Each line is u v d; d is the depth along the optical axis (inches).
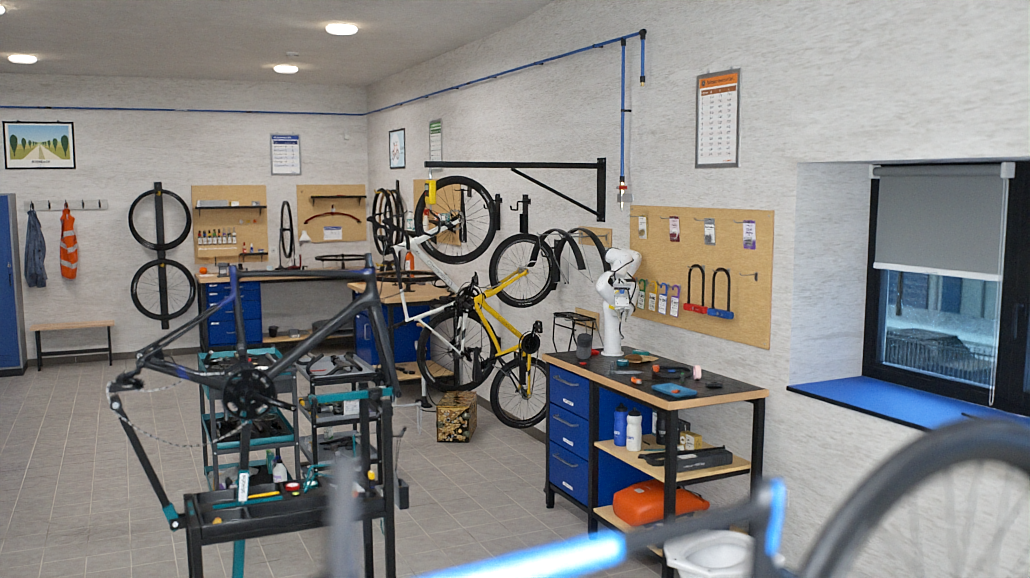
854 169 151.83
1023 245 126.56
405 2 218.99
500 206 260.84
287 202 364.55
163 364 126.17
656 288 184.26
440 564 164.06
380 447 195.99
